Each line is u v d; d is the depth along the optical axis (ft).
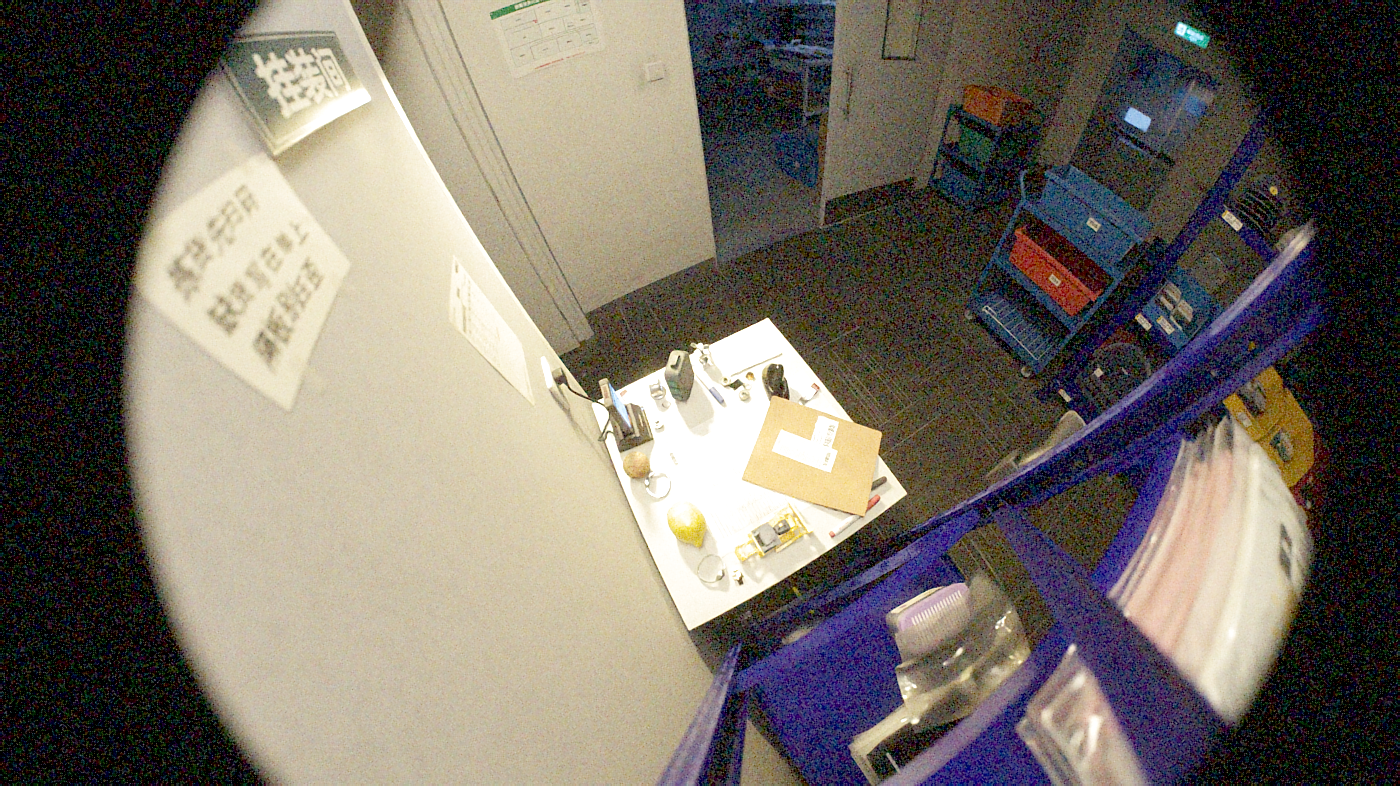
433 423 0.761
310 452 0.351
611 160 4.950
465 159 3.373
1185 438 0.544
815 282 7.353
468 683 0.437
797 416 2.725
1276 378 1.766
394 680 0.305
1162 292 3.002
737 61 20.064
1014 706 0.368
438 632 0.449
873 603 1.426
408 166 0.999
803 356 6.360
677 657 1.644
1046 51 6.139
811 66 11.100
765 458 2.596
